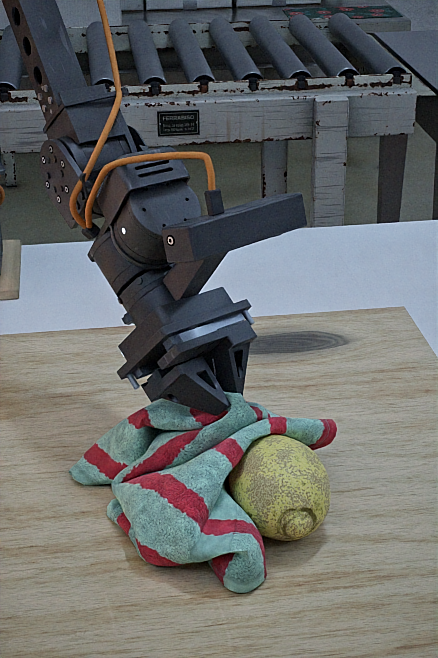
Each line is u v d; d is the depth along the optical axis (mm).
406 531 878
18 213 3502
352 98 2080
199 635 777
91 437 1003
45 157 934
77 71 942
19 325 1203
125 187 837
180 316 865
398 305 1238
